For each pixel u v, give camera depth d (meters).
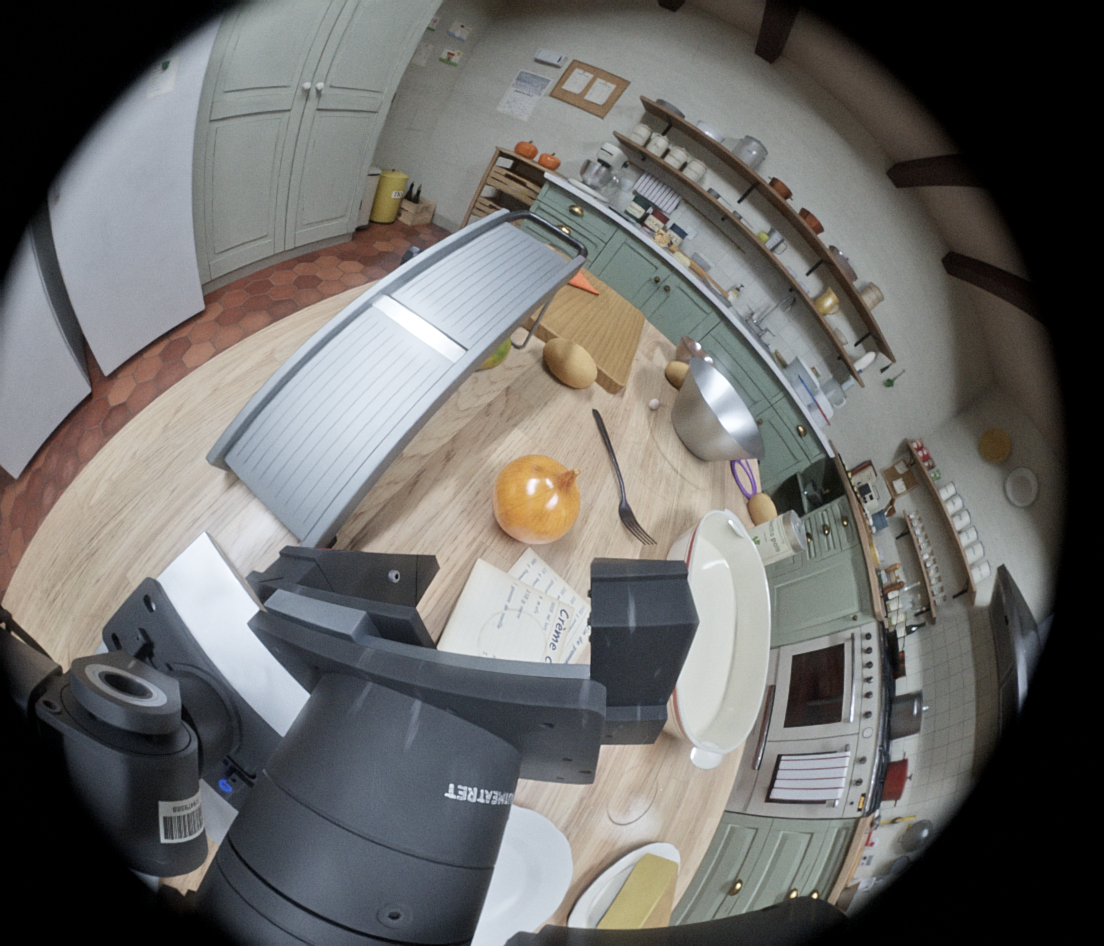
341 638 0.066
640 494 0.406
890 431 1.398
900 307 0.894
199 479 0.178
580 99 1.101
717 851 0.598
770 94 0.511
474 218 2.082
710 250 1.525
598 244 1.433
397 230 1.916
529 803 0.175
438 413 0.319
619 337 0.561
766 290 1.488
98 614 0.081
